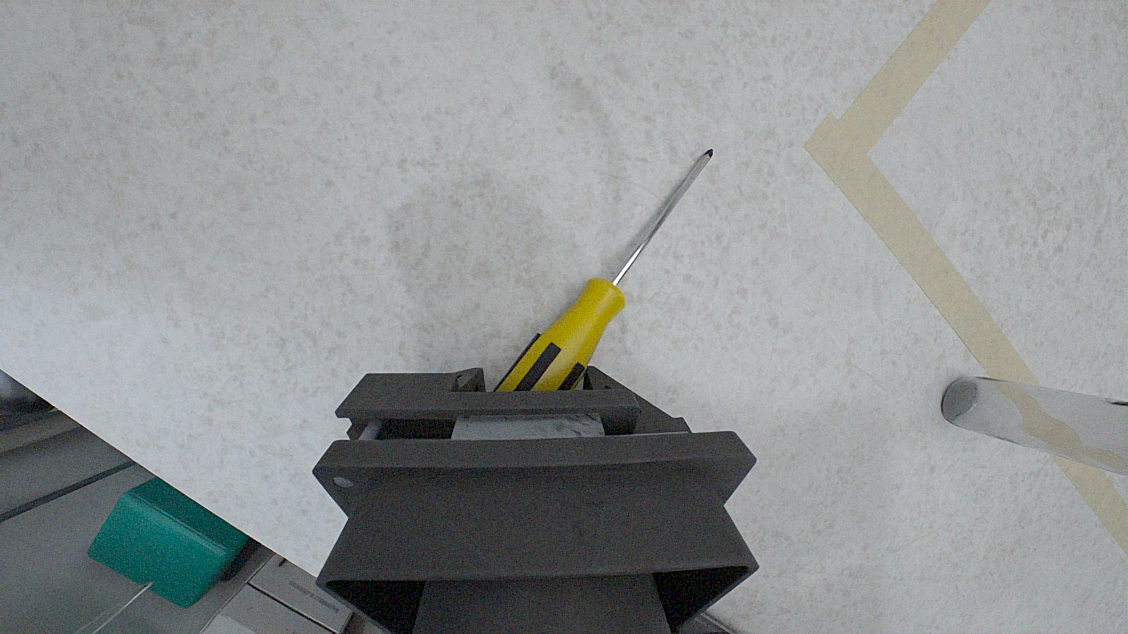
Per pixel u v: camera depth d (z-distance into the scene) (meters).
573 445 0.060
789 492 0.163
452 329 0.135
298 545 0.142
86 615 0.602
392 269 0.130
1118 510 0.194
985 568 0.188
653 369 0.146
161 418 0.129
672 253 0.140
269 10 0.113
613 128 0.130
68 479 0.745
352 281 0.129
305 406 0.134
